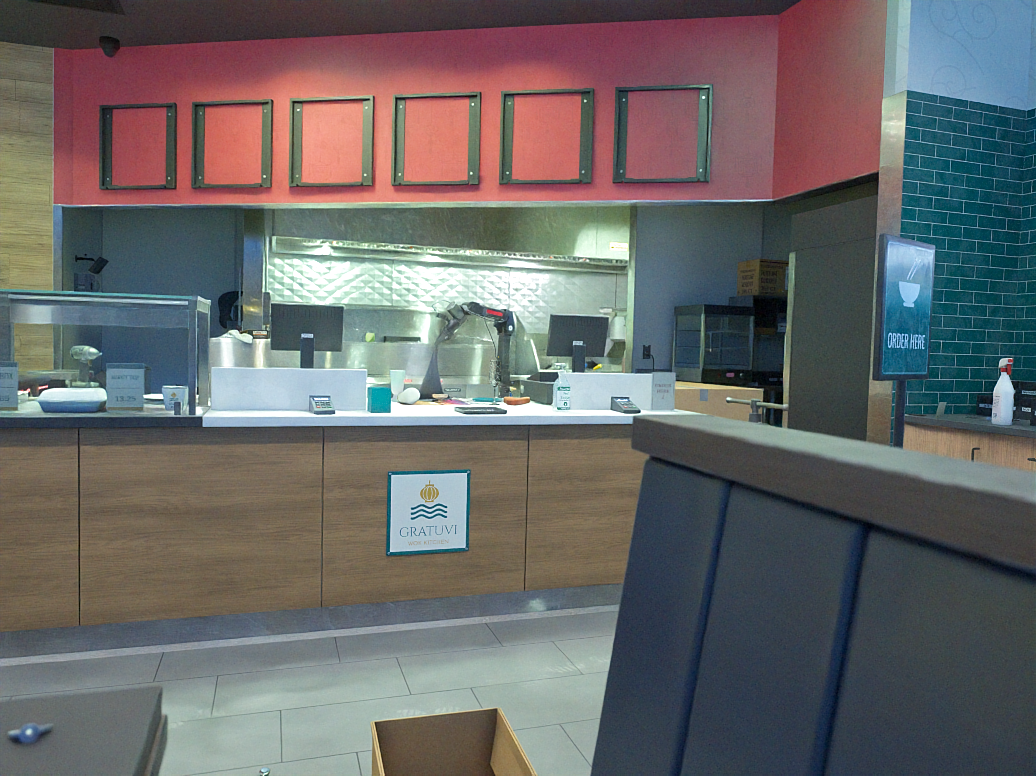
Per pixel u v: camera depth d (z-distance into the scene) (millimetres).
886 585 560
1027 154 3887
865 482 570
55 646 2686
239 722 2247
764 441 692
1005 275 3906
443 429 3047
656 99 4887
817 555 631
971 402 3879
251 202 5415
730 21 4786
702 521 797
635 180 4900
